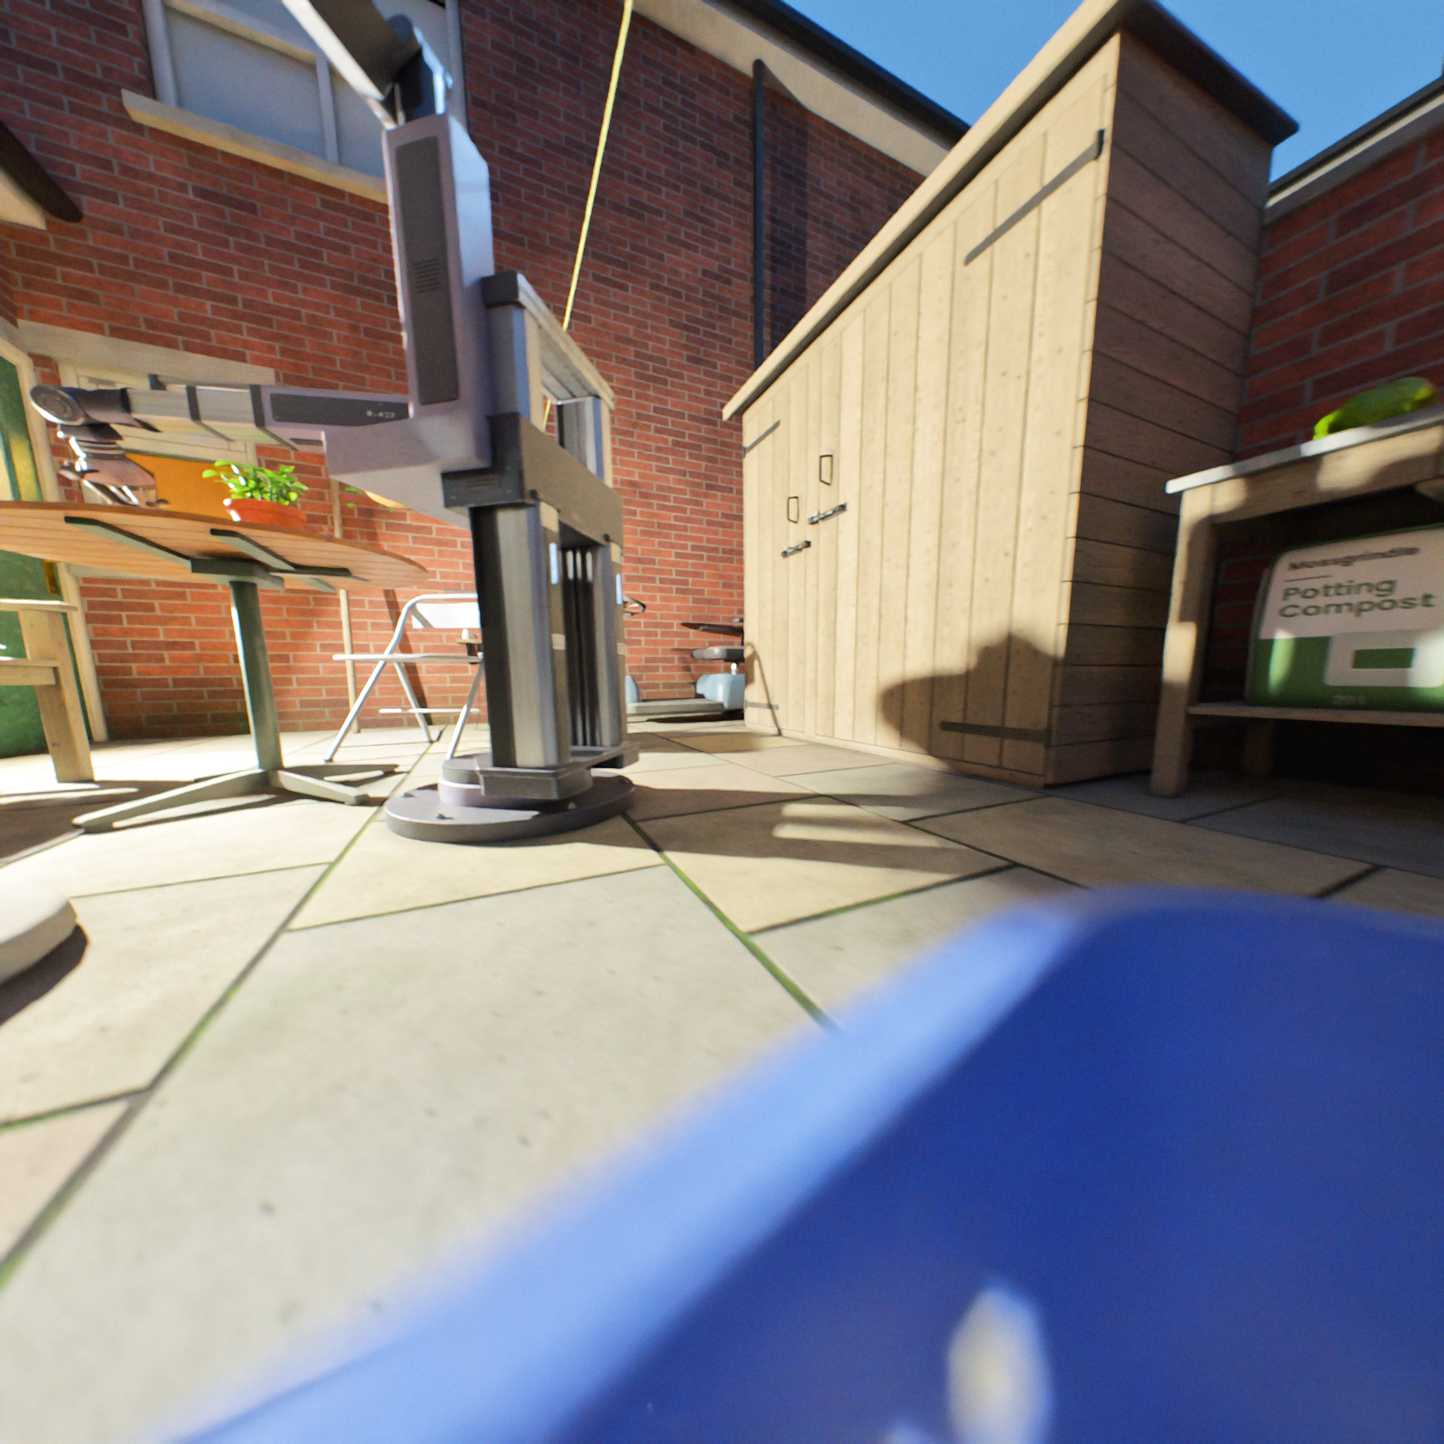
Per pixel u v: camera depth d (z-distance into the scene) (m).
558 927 0.542
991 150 1.138
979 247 1.192
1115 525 1.112
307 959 0.484
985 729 1.275
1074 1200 0.125
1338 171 1.096
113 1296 0.221
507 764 0.849
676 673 3.300
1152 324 1.075
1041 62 0.968
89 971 0.467
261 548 0.941
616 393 2.915
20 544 0.927
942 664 1.384
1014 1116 0.111
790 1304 0.070
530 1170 0.276
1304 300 1.167
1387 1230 0.133
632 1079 0.338
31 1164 0.282
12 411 1.889
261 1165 0.280
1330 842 0.787
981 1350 0.201
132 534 0.860
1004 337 1.157
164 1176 0.275
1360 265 1.091
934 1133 0.093
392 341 2.446
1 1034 0.385
